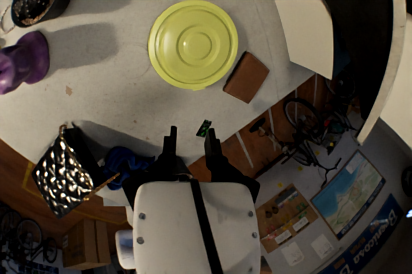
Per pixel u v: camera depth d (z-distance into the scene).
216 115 0.388
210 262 0.072
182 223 0.094
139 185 0.125
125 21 0.174
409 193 0.793
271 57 0.328
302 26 0.219
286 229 2.175
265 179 2.912
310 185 2.379
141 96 0.277
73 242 1.620
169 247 0.081
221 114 0.393
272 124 2.078
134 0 0.154
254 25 0.255
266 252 2.114
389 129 1.602
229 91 0.332
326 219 1.884
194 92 0.320
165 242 0.083
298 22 0.219
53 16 0.090
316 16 0.166
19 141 0.179
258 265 0.080
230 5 0.212
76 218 1.737
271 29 0.272
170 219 0.095
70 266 1.352
